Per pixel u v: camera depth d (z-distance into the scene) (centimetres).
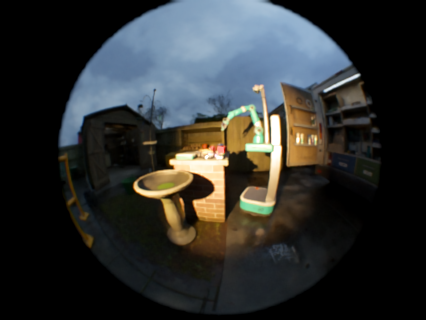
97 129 92.2
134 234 49.8
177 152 381.3
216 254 52.3
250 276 25.0
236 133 266.1
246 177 245.5
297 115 116.0
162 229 72.5
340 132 72.4
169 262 34.9
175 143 402.7
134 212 85.9
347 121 41.7
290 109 116.8
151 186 60.4
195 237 71.8
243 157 273.8
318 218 56.8
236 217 104.7
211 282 21.9
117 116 168.8
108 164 280.5
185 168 92.0
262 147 90.0
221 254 52.3
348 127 48.7
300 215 78.6
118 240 27.1
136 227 61.5
